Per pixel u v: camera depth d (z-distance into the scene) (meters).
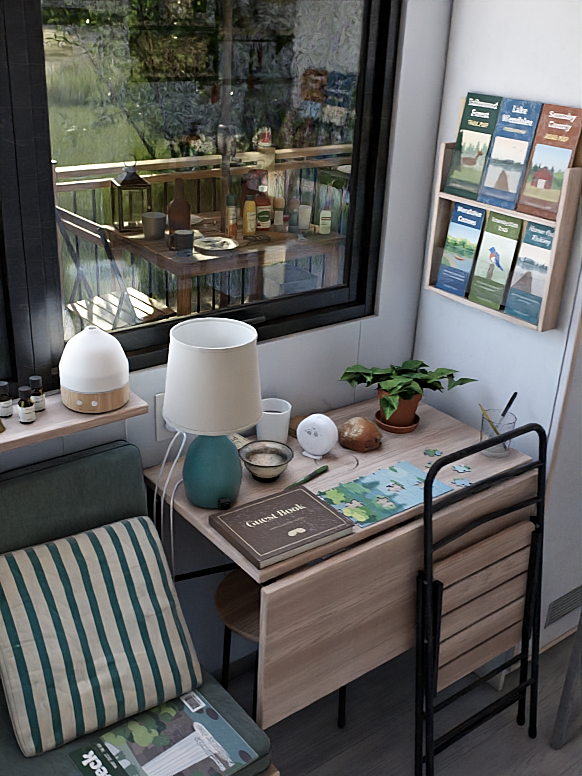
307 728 2.222
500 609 2.048
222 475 1.735
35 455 1.732
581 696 2.368
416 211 2.155
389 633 1.874
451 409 2.273
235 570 2.081
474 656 2.030
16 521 1.650
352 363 2.211
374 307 2.211
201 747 1.583
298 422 2.117
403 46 1.937
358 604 1.762
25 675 1.545
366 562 1.727
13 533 1.649
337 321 2.146
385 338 2.255
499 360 2.105
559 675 2.439
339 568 1.679
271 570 1.597
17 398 1.680
